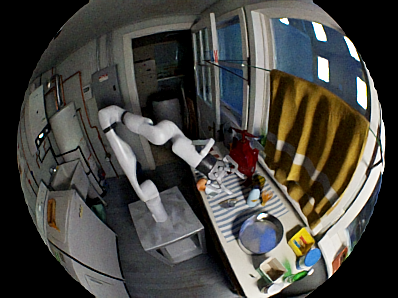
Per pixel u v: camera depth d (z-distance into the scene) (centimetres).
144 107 476.7
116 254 105.4
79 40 70.1
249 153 82.7
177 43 414.3
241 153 82.7
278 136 36.7
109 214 164.5
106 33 105.9
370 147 16.5
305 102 25.4
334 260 15.8
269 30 62.8
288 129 33.4
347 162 15.4
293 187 36.8
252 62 81.4
